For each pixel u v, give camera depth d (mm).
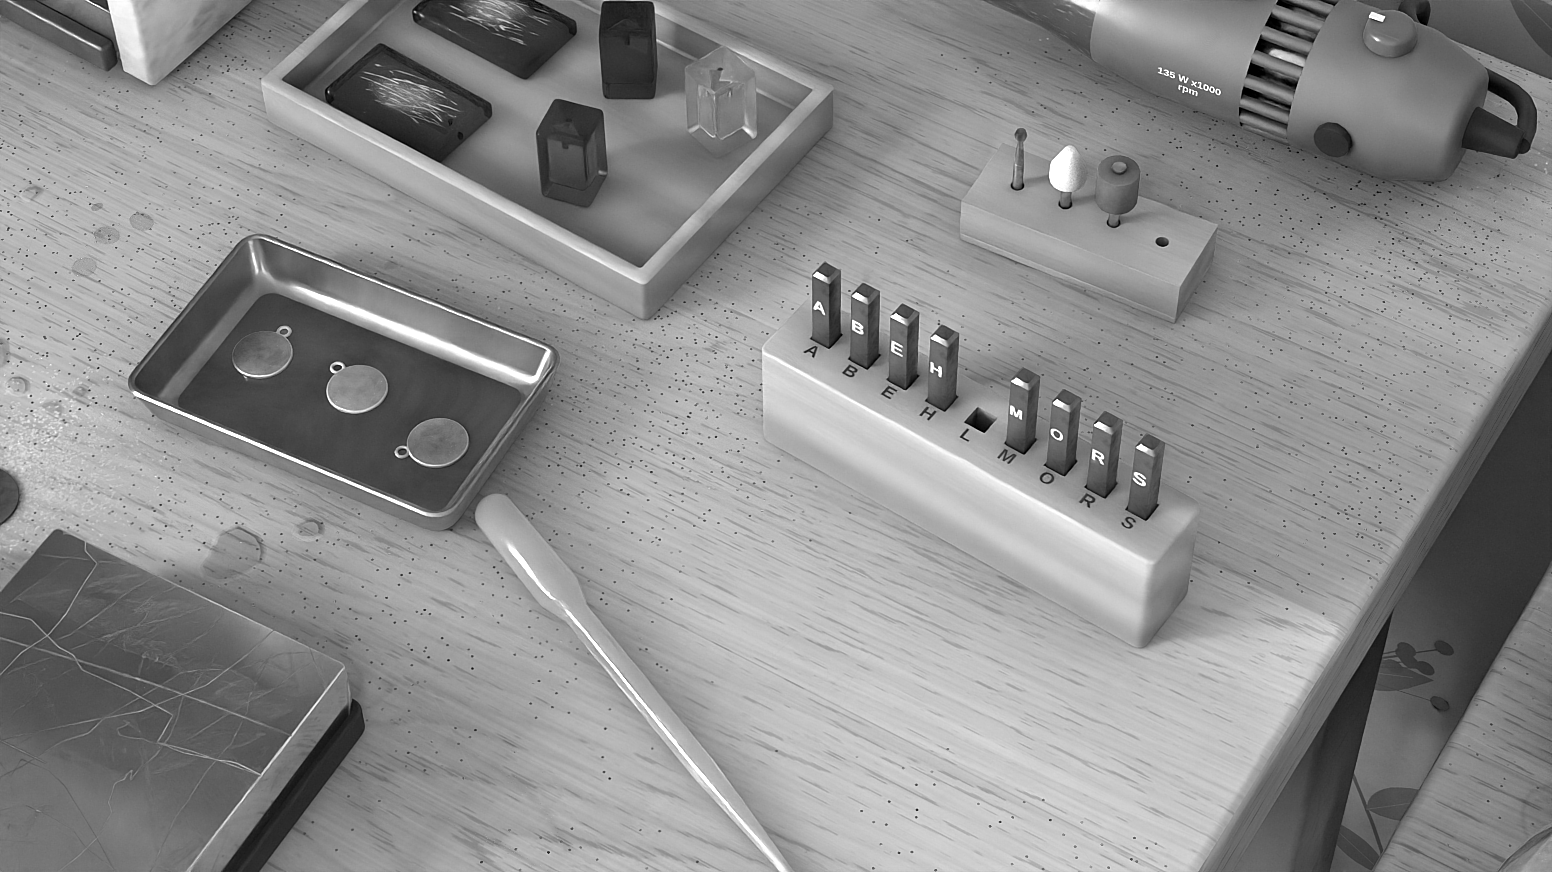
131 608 848
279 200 982
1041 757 851
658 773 849
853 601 884
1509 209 975
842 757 852
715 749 854
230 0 1023
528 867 831
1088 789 845
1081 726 857
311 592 888
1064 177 938
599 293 953
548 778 848
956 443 868
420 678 869
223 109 1007
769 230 972
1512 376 939
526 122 995
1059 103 1005
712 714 861
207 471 915
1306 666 869
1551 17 1061
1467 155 989
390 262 965
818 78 988
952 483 874
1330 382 932
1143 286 941
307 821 841
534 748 854
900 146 993
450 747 855
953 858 832
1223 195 979
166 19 998
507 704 863
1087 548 855
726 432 922
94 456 919
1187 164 988
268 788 821
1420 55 949
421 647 876
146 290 959
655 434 922
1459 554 1282
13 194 984
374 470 912
